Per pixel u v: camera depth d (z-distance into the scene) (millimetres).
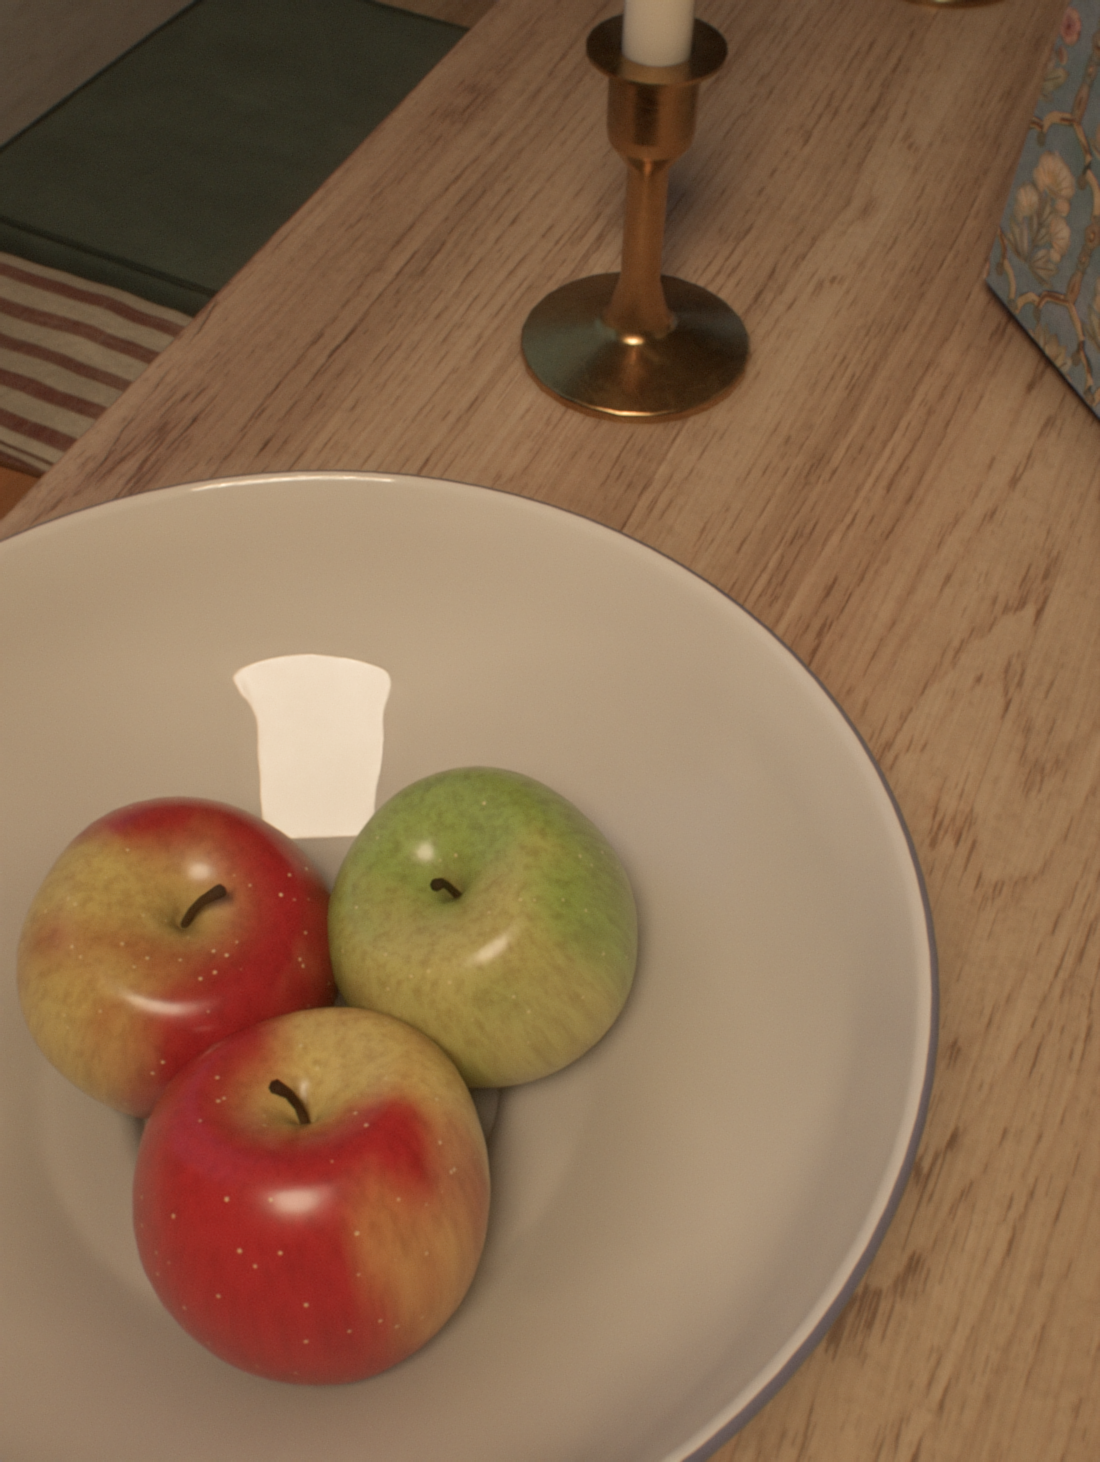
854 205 648
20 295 1035
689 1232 345
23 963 354
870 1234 294
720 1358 306
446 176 656
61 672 417
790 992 371
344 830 431
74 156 1120
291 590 430
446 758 430
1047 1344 373
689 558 526
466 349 589
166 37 1221
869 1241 293
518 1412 321
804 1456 357
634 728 416
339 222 636
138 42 1216
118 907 351
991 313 607
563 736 424
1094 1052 419
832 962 363
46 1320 341
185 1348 344
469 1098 336
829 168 664
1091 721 486
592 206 645
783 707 382
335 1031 338
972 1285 381
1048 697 492
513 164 662
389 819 367
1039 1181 397
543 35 725
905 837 348
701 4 744
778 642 382
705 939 391
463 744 430
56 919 349
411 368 582
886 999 339
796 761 381
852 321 603
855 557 527
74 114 1154
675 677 407
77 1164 375
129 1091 351
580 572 412
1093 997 429
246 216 1086
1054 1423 362
